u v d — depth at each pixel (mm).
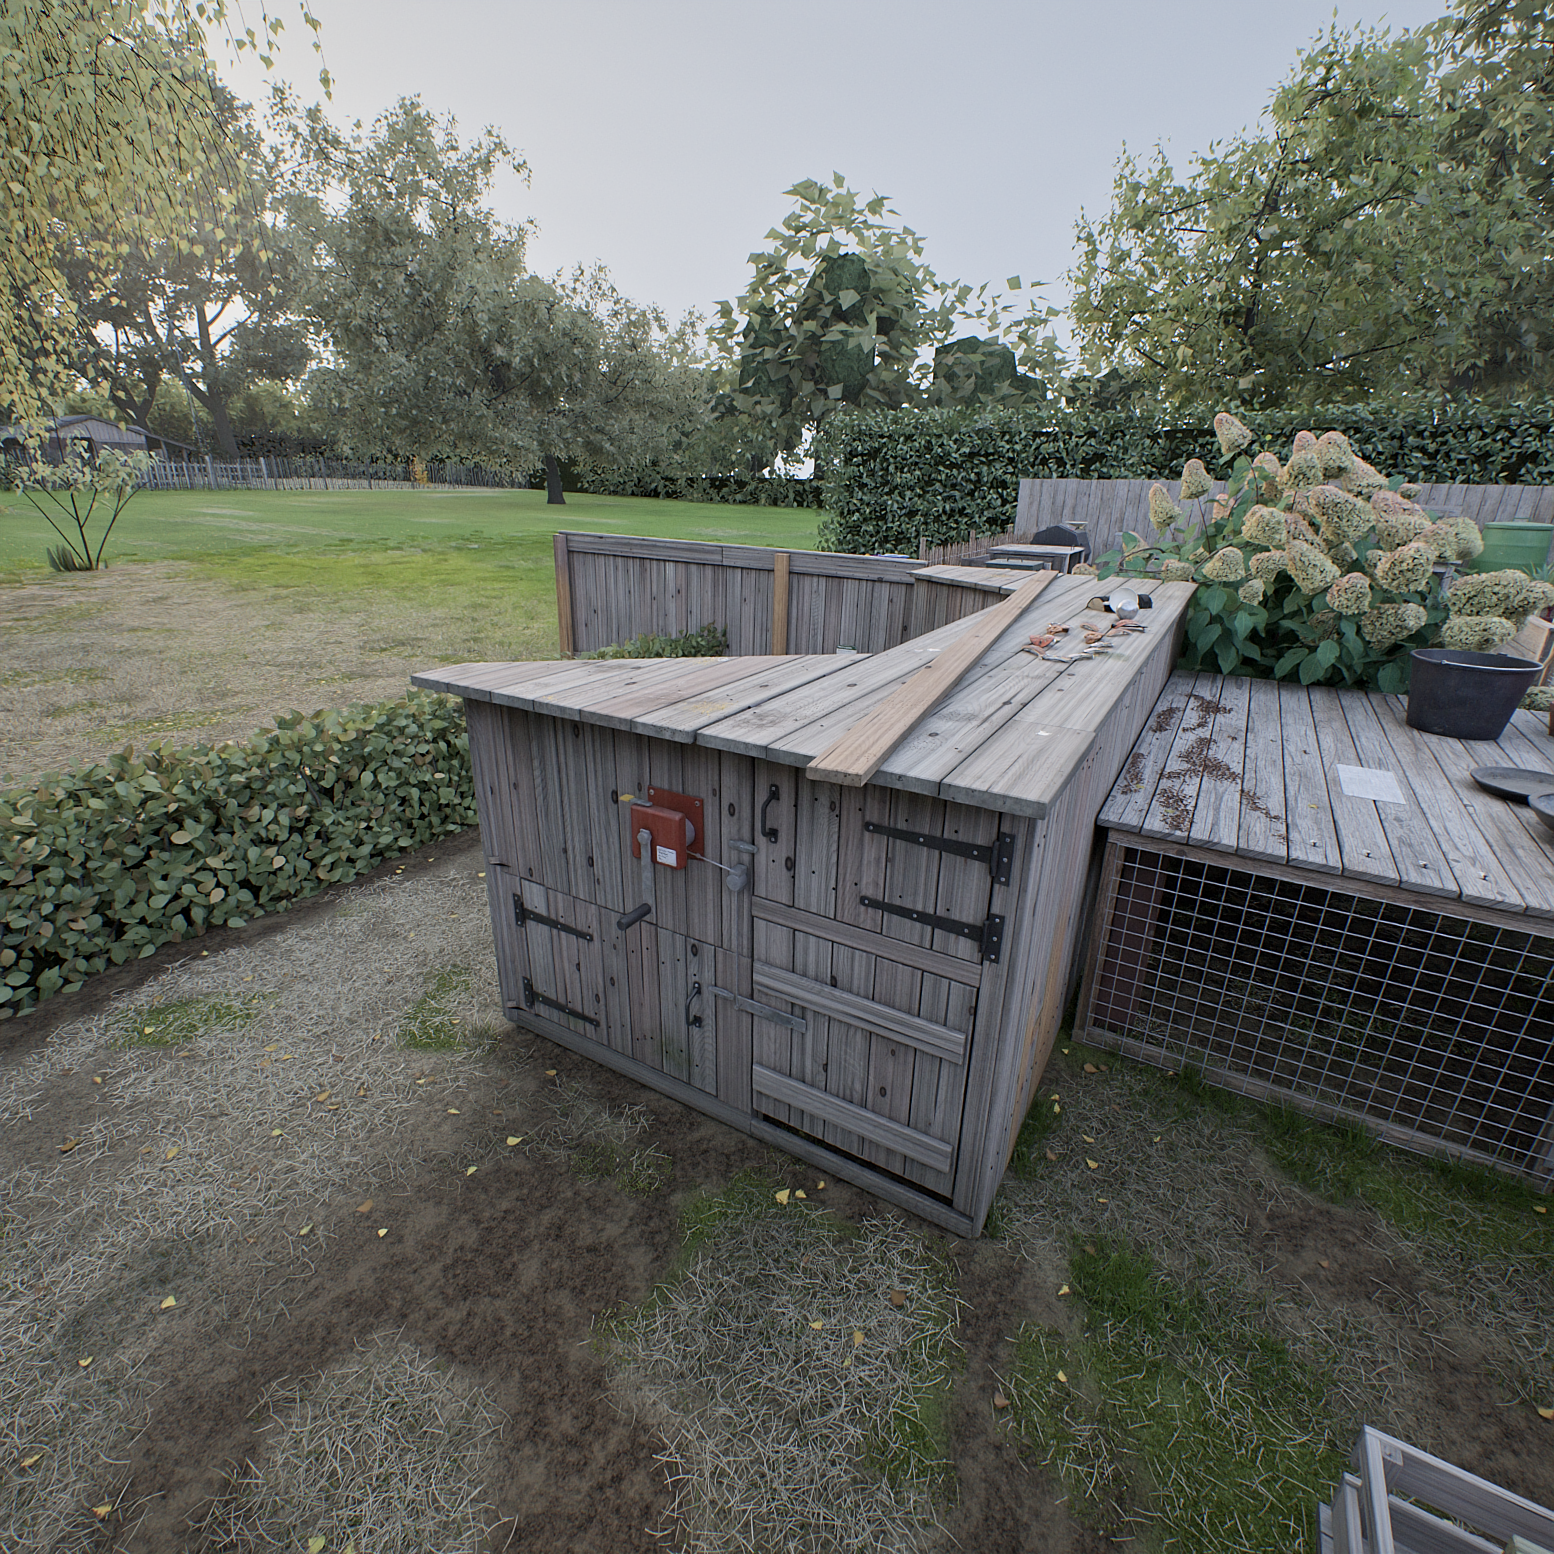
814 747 1389
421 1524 1208
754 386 35696
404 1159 1851
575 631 5734
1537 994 2536
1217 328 12600
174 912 2644
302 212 23876
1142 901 2211
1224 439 3947
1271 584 3331
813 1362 1438
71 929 2464
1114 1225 1715
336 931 2768
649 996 1965
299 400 47123
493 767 2009
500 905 2159
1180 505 9504
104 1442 1298
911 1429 1343
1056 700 1713
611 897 1927
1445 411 9321
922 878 1466
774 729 1488
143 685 5563
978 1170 1602
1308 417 9993
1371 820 2049
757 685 1795
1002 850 1366
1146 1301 1537
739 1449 1310
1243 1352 1451
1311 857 1836
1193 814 2166
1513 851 1885
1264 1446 1325
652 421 34010
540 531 18599
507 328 23728
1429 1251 1673
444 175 22196
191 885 2623
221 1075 2098
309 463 35475
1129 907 2041
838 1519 1221
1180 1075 2150
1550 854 1873
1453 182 16148
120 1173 1805
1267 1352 1457
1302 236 11702
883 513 13212
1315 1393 1402
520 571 11690
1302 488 3428
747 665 1985
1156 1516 1233
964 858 1411
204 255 32358
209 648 6615
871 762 1244
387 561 12198
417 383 22438
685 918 1819
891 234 33667
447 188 21543
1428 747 2656
